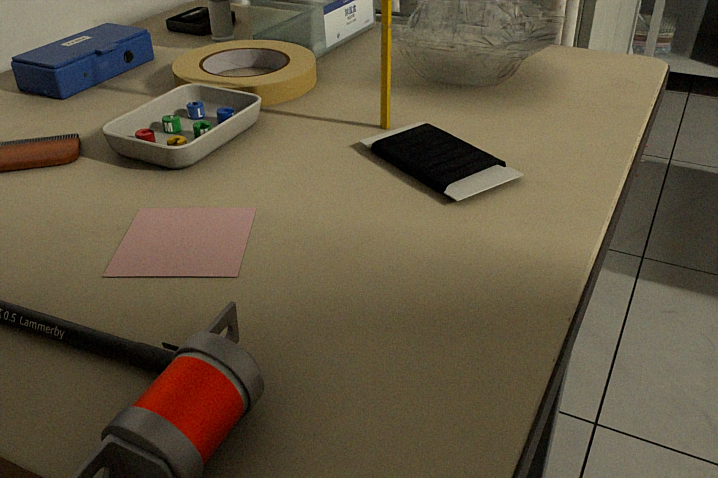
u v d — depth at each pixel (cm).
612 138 52.5
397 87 62.0
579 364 140.0
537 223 42.5
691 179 204.3
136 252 40.3
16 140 52.4
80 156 51.2
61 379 31.8
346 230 42.1
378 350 33.1
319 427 29.2
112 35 66.1
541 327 34.4
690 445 122.5
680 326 149.3
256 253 40.2
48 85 60.4
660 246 175.1
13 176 48.7
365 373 31.8
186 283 37.8
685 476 117.0
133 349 31.9
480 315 35.2
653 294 158.7
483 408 29.9
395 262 39.2
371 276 38.1
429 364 32.3
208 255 40.0
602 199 44.8
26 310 34.4
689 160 214.6
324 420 29.5
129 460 24.8
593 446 122.6
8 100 60.7
